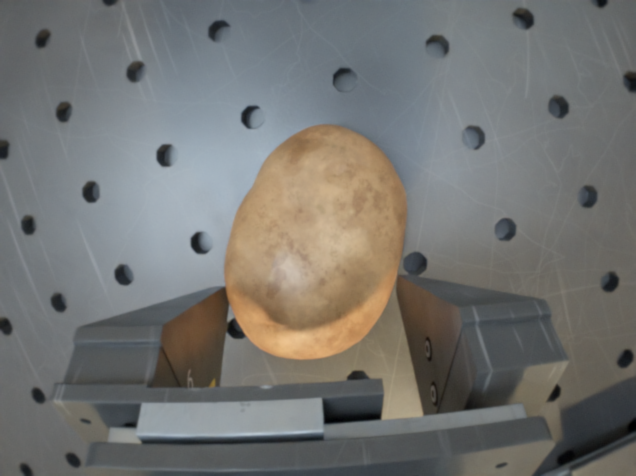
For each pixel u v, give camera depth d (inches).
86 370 4.26
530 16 8.77
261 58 9.12
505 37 8.76
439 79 8.98
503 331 4.50
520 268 9.42
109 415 3.99
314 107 9.20
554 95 8.88
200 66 9.20
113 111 9.44
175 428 3.67
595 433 9.86
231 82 9.22
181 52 9.18
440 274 9.53
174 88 9.30
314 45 9.02
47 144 9.63
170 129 9.43
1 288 10.22
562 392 9.75
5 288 10.21
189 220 9.68
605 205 9.11
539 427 3.54
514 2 8.63
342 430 3.87
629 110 8.78
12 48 9.34
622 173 8.99
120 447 3.51
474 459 3.54
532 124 8.98
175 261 9.82
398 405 10.00
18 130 9.62
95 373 4.23
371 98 9.11
